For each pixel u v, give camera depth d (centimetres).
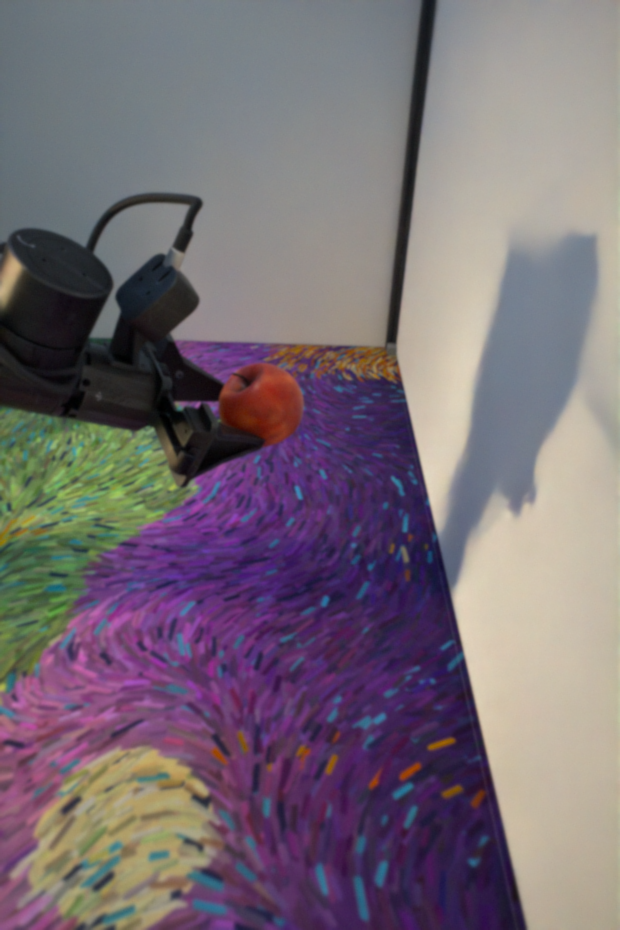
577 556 36.2
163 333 41.6
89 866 44.9
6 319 36.3
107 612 64.4
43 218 109.0
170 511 78.1
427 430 84.3
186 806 48.4
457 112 72.4
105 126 100.5
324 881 44.4
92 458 87.4
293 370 112.0
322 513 78.5
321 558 71.7
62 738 52.8
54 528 75.0
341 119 99.1
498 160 55.0
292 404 50.1
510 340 49.9
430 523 77.4
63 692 56.5
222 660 59.7
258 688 57.3
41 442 90.5
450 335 72.0
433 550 73.3
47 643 60.9
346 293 115.4
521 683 44.8
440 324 77.9
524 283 47.0
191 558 71.2
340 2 90.6
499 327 52.9
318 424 96.6
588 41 37.2
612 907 31.1
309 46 93.7
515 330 48.7
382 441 92.9
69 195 106.7
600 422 33.9
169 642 61.4
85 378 41.9
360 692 57.2
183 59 95.0
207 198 106.4
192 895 43.5
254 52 94.3
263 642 61.6
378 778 50.6
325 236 109.6
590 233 35.9
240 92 97.3
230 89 97.1
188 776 50.4
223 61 95.0
